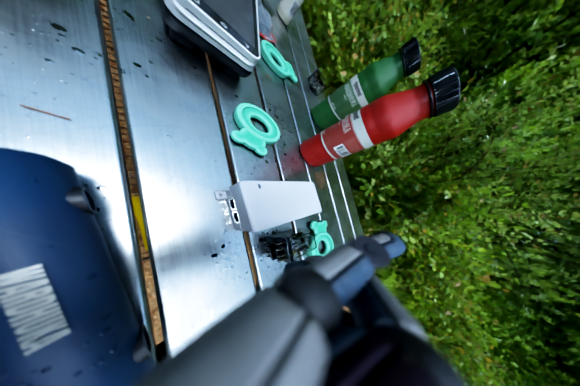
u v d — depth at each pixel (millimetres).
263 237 158
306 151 242
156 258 93
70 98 82
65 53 85
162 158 108
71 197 61
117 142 92
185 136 123
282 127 233
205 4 112
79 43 90
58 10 87
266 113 193
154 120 109
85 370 52
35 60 77
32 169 54
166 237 99
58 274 52
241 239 138
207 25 119
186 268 103
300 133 272
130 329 66
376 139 186
